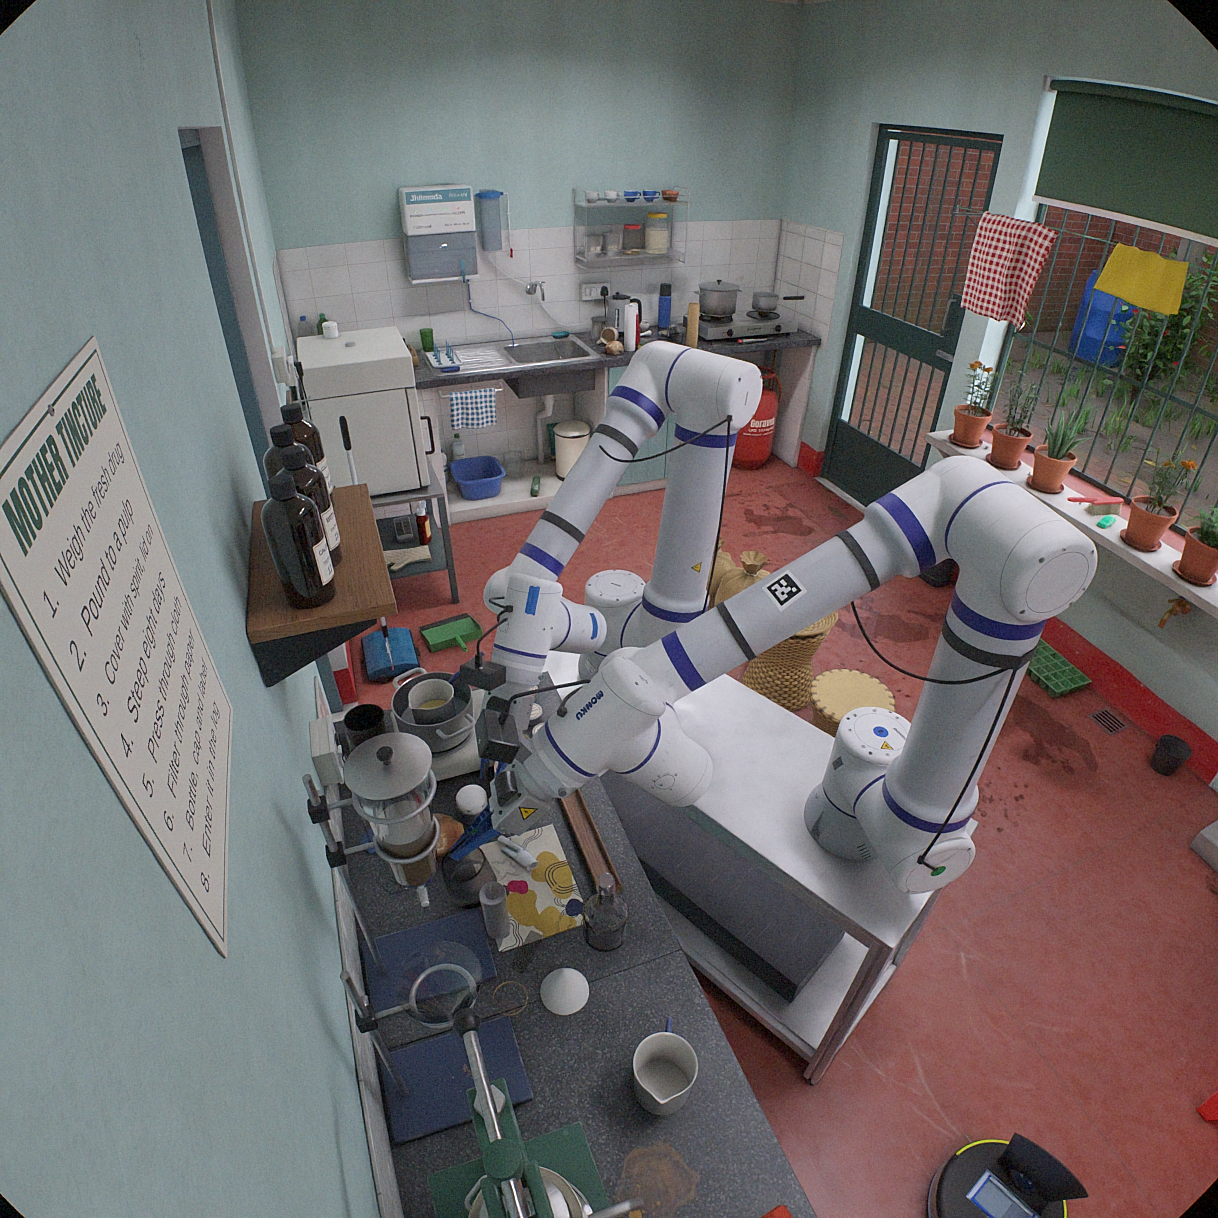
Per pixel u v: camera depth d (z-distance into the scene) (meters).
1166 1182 1.452
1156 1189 1.444
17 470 0.353
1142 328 5.830
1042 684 2.986
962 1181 1.486
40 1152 0.225
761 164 4.099
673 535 1.548
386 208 3.562
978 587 0.930
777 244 4.417
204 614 0.732
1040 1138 1.608
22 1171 0.207
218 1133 0.413
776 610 1.047
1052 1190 1.387
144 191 0.759
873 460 4.149
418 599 3.512
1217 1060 1.699
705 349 4.021
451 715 1.519
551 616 1.272
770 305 4.224
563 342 4.166
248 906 0.640
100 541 0.463
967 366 3.277
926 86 3.045
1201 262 6.106
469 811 1.423
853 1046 1.836
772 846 1.499
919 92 3.093
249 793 0.755
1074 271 2.773
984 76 2.745
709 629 1.072
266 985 0.627
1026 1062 1.770
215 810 0.601
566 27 3.349
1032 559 0.838
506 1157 0.548
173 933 0.443
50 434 0.405
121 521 0.514
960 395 3.359
